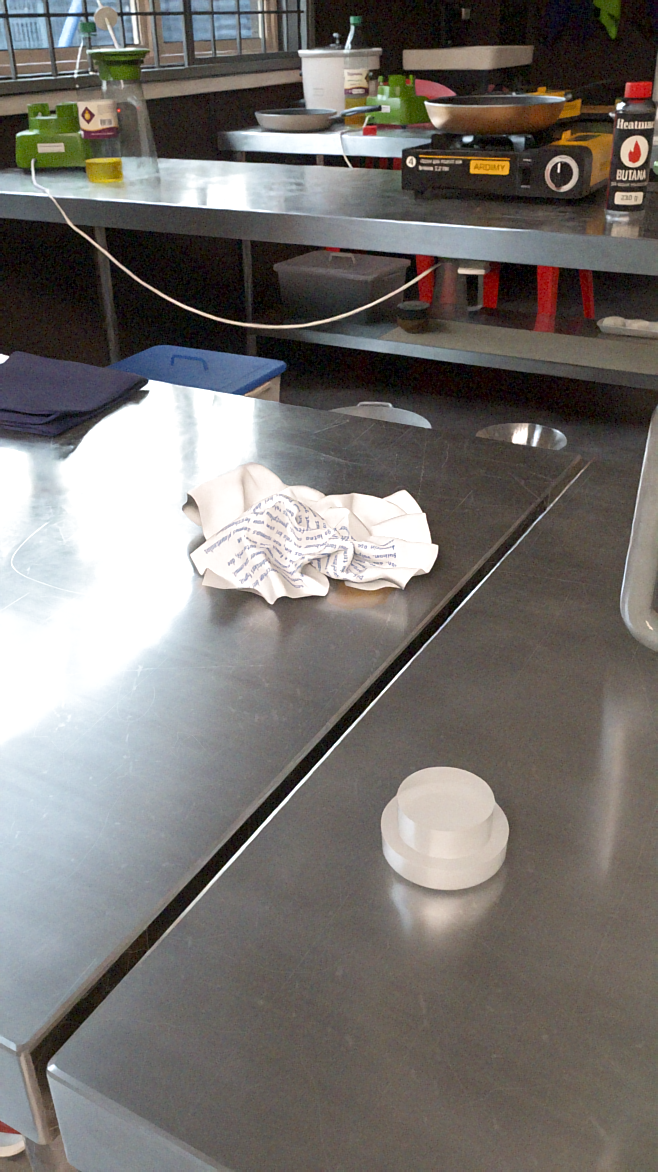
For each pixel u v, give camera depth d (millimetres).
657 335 3194
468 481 754
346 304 3432
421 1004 355
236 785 460
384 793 453
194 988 364
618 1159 306
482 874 409
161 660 551
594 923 385
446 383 3504
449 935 382
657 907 392
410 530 656
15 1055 344
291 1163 307
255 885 406
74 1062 339
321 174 2270
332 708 509
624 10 4709
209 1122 319
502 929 384
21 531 697
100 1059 339
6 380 951
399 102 3102
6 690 530
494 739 485
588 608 589
